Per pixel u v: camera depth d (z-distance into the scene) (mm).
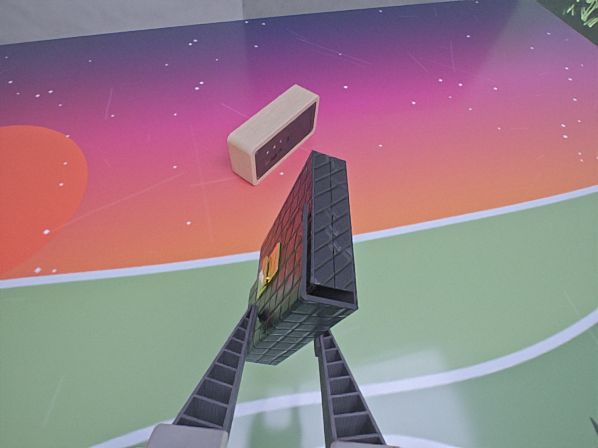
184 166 461
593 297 373
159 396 306
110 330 337
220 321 346
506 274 386
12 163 455
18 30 770
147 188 438
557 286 379
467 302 365
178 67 589
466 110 549
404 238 408
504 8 759
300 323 150
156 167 459
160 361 322
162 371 318
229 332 340
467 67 619
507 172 475
